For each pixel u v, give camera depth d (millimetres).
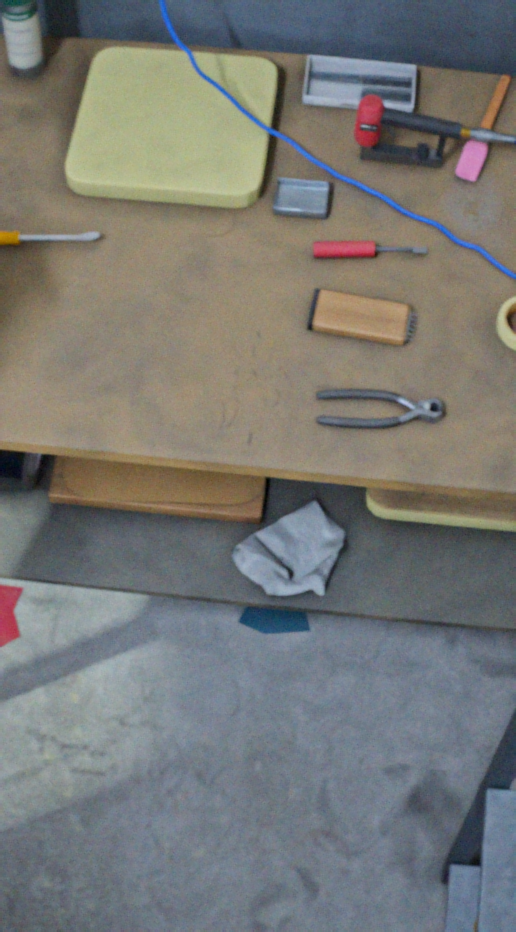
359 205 2567
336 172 2587
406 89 2712
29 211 2550
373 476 2291
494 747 2957
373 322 2412
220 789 2904
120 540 2939
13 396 2355
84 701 2994
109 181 2535
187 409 2347
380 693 3015
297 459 2304
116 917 2765
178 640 3068
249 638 3073
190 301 2455
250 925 2762
